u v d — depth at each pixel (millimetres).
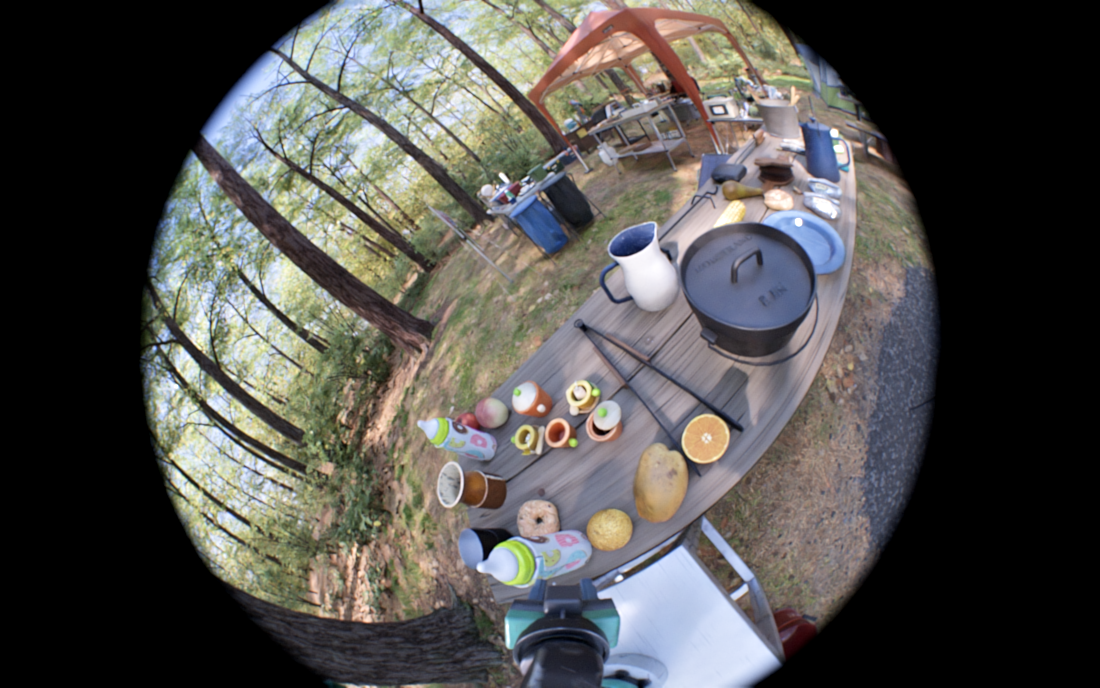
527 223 2231
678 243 511
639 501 248
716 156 1242
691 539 295
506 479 477
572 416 466
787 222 285
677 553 223
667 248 529
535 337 2042
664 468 246
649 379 399
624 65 2457
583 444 415
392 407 3881
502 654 510
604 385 457
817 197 196
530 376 615
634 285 432
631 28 588
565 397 505
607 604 91
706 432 261
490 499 418
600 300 595
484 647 545
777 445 570
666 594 182
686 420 316
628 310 516
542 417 515
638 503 249
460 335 3230
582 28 1144
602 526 272
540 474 434
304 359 19144
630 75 2679
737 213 375
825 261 200
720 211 456
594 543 266
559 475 407
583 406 434
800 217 251
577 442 401
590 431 377
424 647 384
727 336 241
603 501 327
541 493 405
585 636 56
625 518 272
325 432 3973
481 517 452
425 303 6801
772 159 314
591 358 516
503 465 506
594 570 255
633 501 297
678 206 1712
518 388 489
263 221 1524
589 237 2393
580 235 2462
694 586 166
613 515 279
